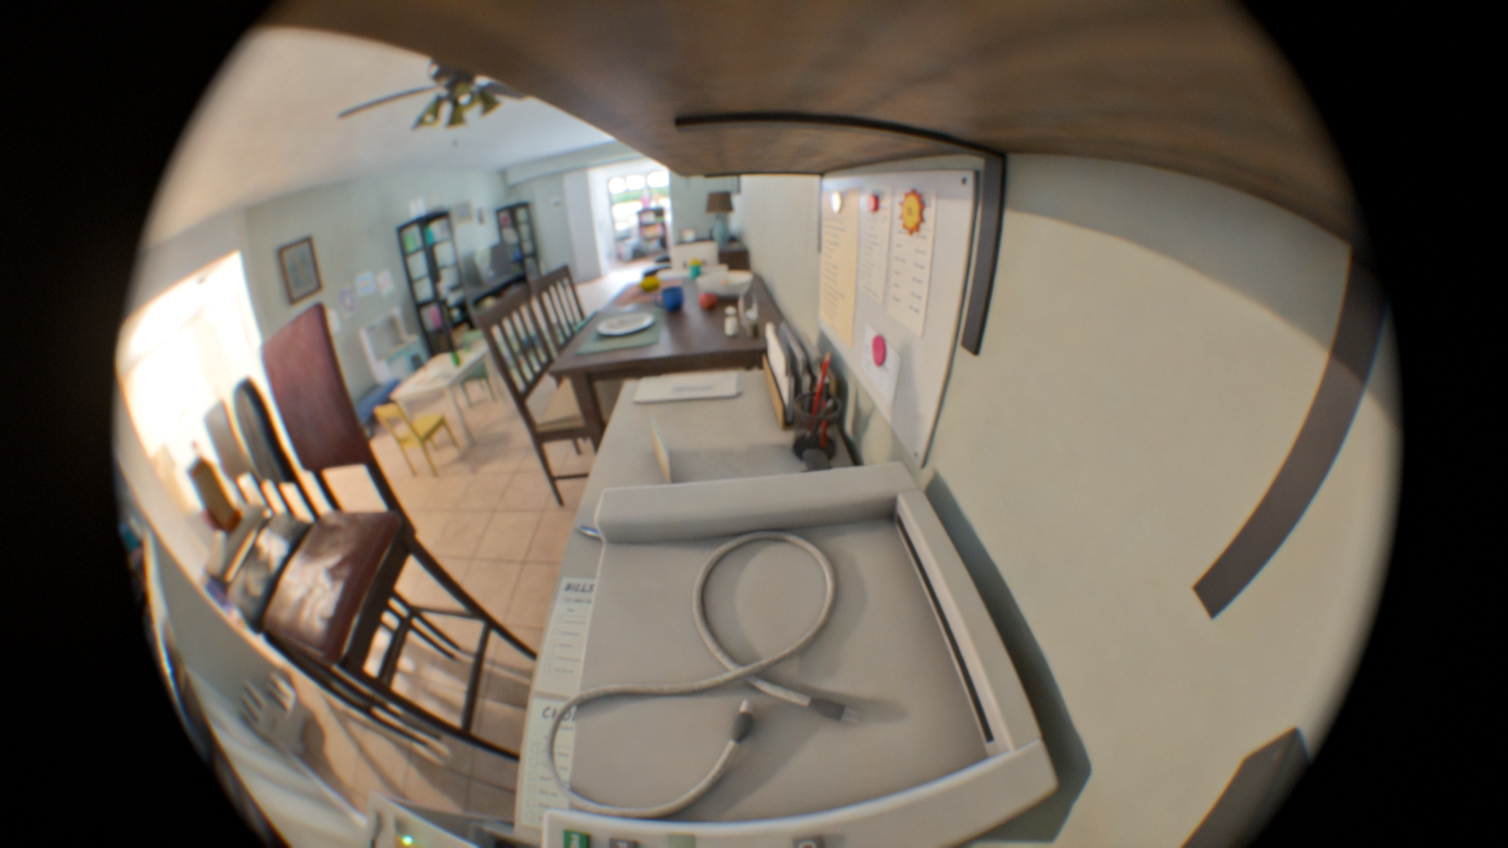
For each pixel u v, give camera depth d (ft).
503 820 1.173
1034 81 0.210
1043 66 0.169
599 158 15.570
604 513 1.099
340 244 5.388
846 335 2.103
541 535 4.639
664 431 2.409
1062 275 0.583
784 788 0.545
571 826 0.367
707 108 0.519
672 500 1.148
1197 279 0.256
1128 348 0.444
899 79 0.329
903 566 1.032
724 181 18.255
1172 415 0.356
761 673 0.791
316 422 1.266
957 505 1.132
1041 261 0.637
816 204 2.421
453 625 3.243
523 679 2.891
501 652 3.105
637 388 2.924
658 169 23.512
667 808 0.484
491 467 5.890
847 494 1.147
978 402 0.987
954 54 0.217
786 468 2.076
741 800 0.523
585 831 0.365
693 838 0.386
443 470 5.790
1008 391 0.843
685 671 0.794
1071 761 0.419
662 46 0.242
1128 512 0.459
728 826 0.420
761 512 1.119
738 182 9.468
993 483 0.932
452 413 7.695
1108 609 0.473
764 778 0.568
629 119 0.519
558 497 4.985
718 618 0.925
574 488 5.467
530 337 4.543
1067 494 0.639
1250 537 0.168
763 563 1.077
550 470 4.726
